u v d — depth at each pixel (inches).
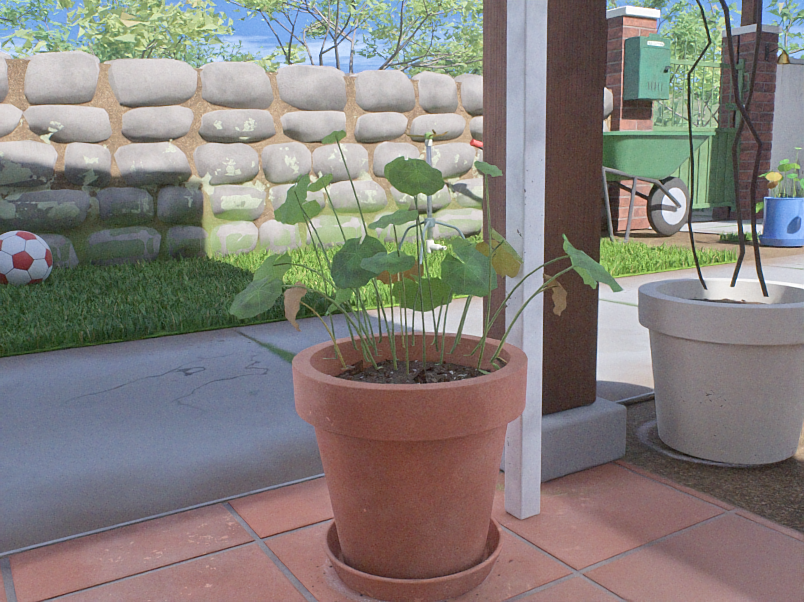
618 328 76.81
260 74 137.48
